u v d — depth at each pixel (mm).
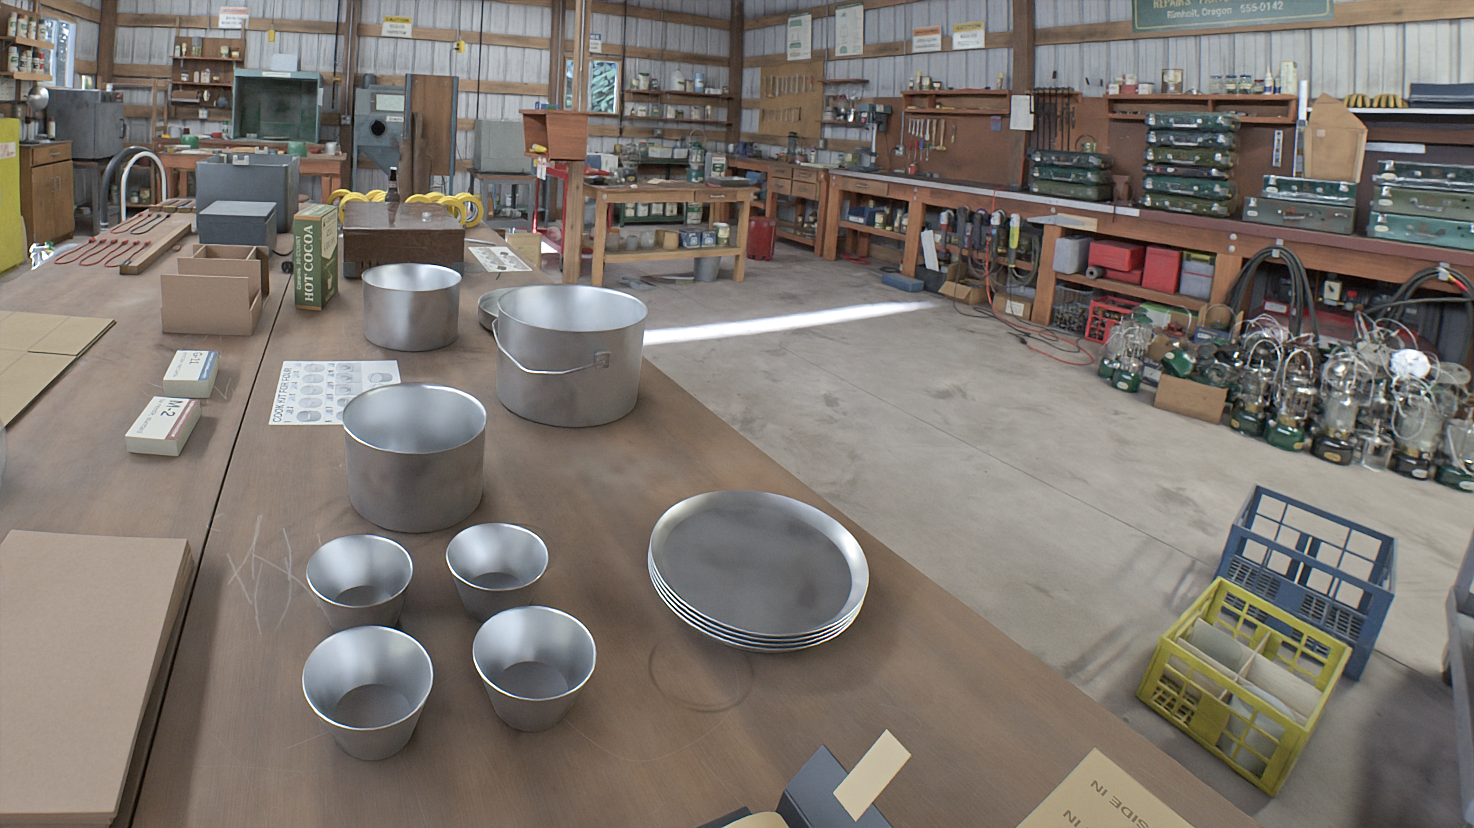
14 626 291
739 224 4810
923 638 364
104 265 1309
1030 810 205
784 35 7318
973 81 4619
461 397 675
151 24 6029
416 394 689
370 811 244
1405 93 1605
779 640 365
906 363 2916
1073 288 3477
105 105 4823
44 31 4198
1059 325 3202
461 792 264
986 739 259
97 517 467
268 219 1557
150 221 1882
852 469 1937
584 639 357
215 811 225
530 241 4865
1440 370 1140
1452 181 1258
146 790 226
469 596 414
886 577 448
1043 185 3427
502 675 355
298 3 6565
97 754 223
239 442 667
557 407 791
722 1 8214
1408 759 433
